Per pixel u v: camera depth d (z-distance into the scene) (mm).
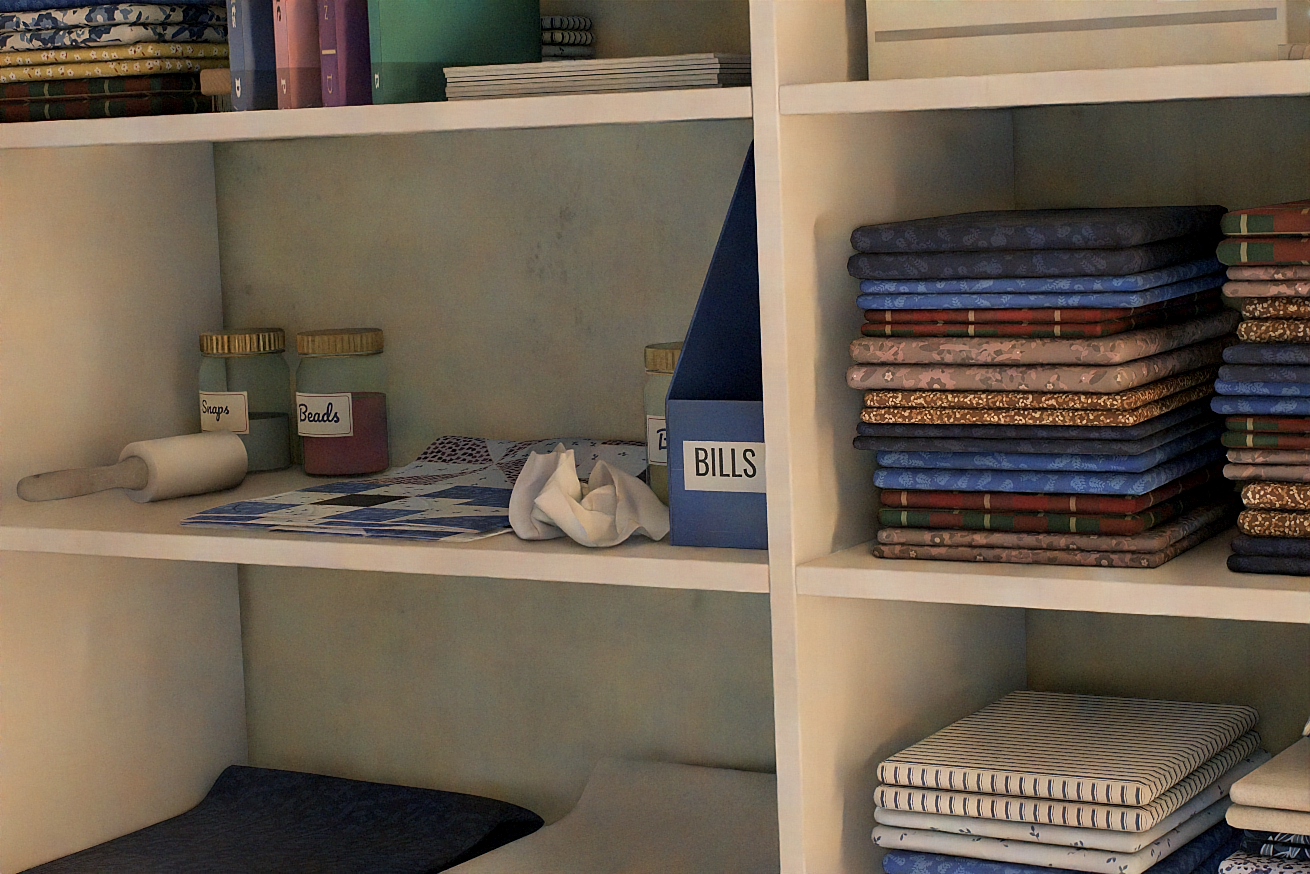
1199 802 1854
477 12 2048
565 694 2425
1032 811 1787
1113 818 1760
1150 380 1768
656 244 2325
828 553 1865
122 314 2427
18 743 2323
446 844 2333
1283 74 1617
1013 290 1754
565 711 2427
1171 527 1790
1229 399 1720
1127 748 1848
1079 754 1837
